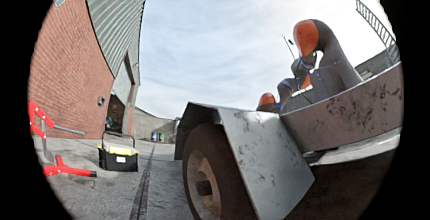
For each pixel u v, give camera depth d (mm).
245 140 185
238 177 190
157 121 7840
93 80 1690
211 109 504
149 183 688
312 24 292
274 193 112
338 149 829
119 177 574
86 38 982
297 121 252
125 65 4530
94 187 250
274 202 98
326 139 162
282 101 685
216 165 246
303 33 334
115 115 6118
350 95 121
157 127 7690
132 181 608
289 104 4321
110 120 5382
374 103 60
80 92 1185
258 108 784
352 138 99
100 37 1462
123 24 2430
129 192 422
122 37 2785
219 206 250
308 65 506
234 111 238
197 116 529
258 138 201
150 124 7485
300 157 199
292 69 736
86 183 225
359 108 96
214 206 260
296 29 360
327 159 735
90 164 490
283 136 240
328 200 194
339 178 301
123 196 344
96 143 1412
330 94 227
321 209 168
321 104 194
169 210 375
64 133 603
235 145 168
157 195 520
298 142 233
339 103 147
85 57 1154
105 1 977
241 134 193
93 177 341
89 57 1304
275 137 224
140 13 3415
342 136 125
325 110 181
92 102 1742
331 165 551
